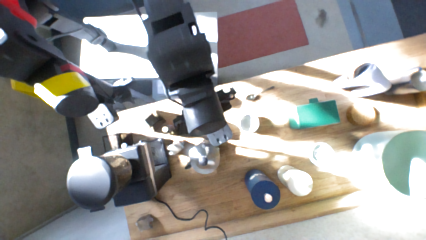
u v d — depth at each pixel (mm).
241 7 1573
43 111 1327
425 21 1457
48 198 1203
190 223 598
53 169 1293
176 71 157
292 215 537
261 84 616
